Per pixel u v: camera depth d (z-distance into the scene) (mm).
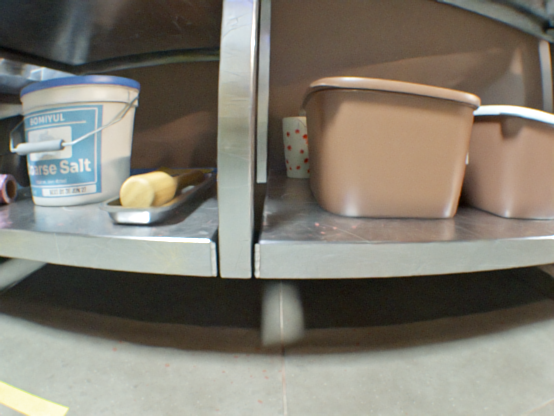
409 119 337
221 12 493
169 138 951
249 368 394
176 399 322
